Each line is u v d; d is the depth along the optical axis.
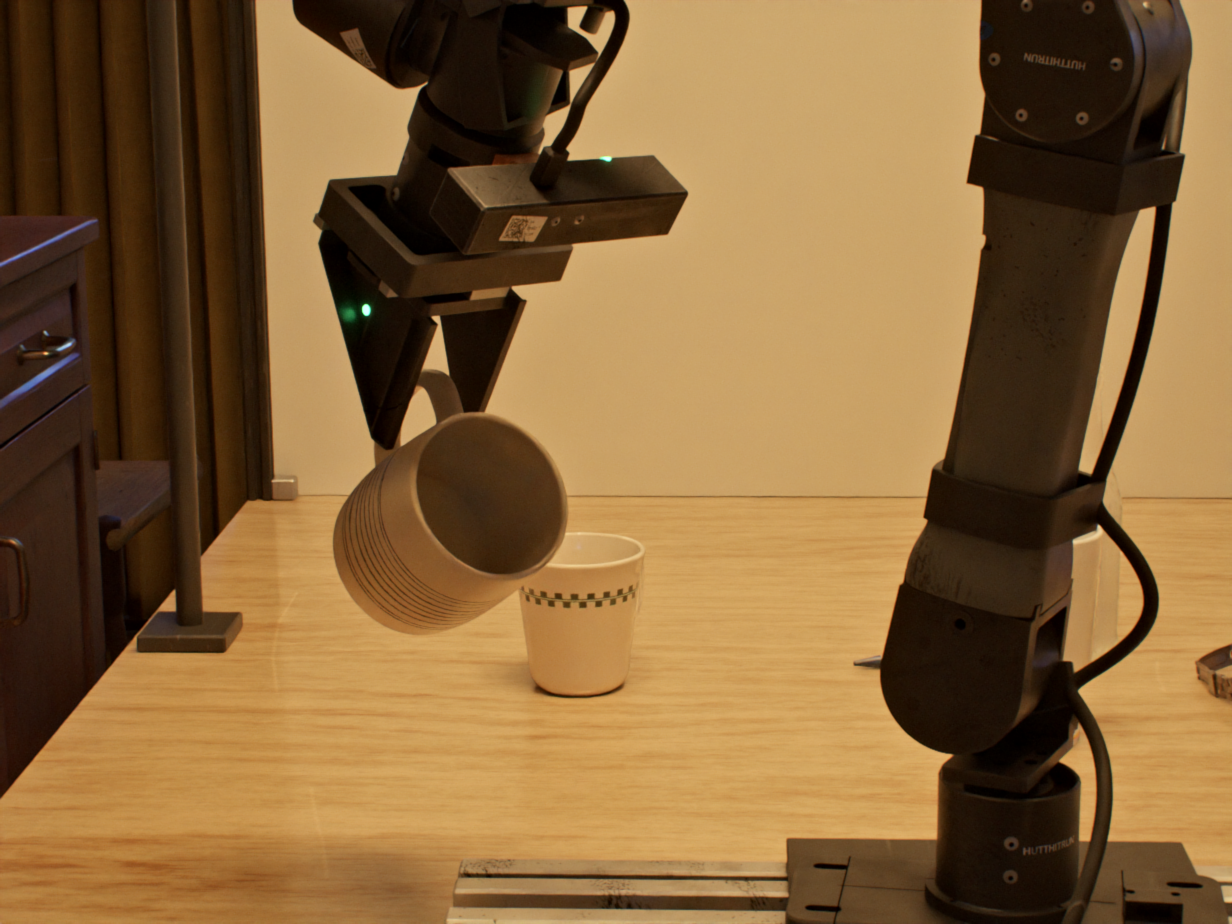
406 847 1.275
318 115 1.989
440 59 1.089
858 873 1.089
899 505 2.007
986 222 0.982
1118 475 2.022
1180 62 0.979
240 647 1.629
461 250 1.039
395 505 1.125
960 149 1.970
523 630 1.663
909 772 1.381
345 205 1.114
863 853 1.139
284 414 2.044
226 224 4.000
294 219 2.008
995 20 0.944
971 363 0.999
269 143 1.996
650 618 1.689
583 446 2.038
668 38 1.962
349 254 1.130
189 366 1.602
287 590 1.767
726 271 2.001
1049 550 1.006
